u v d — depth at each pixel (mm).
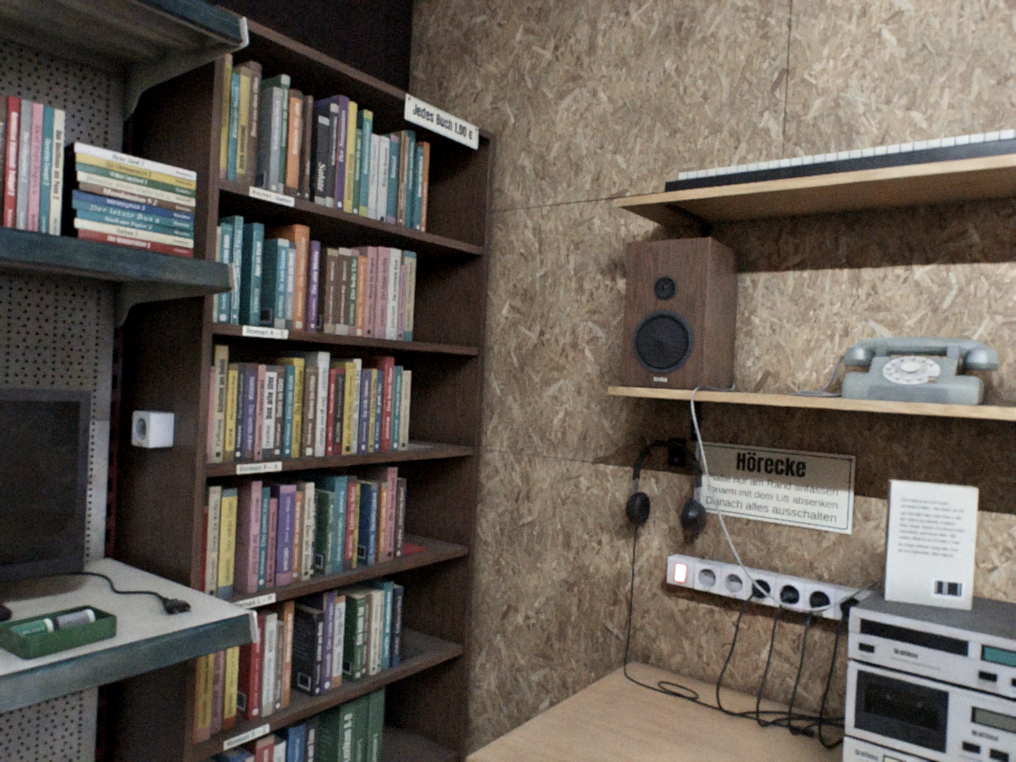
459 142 2027
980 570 1351
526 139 1957
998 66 1351
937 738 1094
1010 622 1144
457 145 2056
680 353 1468
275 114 1501
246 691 1530
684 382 1465
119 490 1523
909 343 1346
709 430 1652
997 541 1337
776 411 1568
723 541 1628
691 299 1460
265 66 1575
